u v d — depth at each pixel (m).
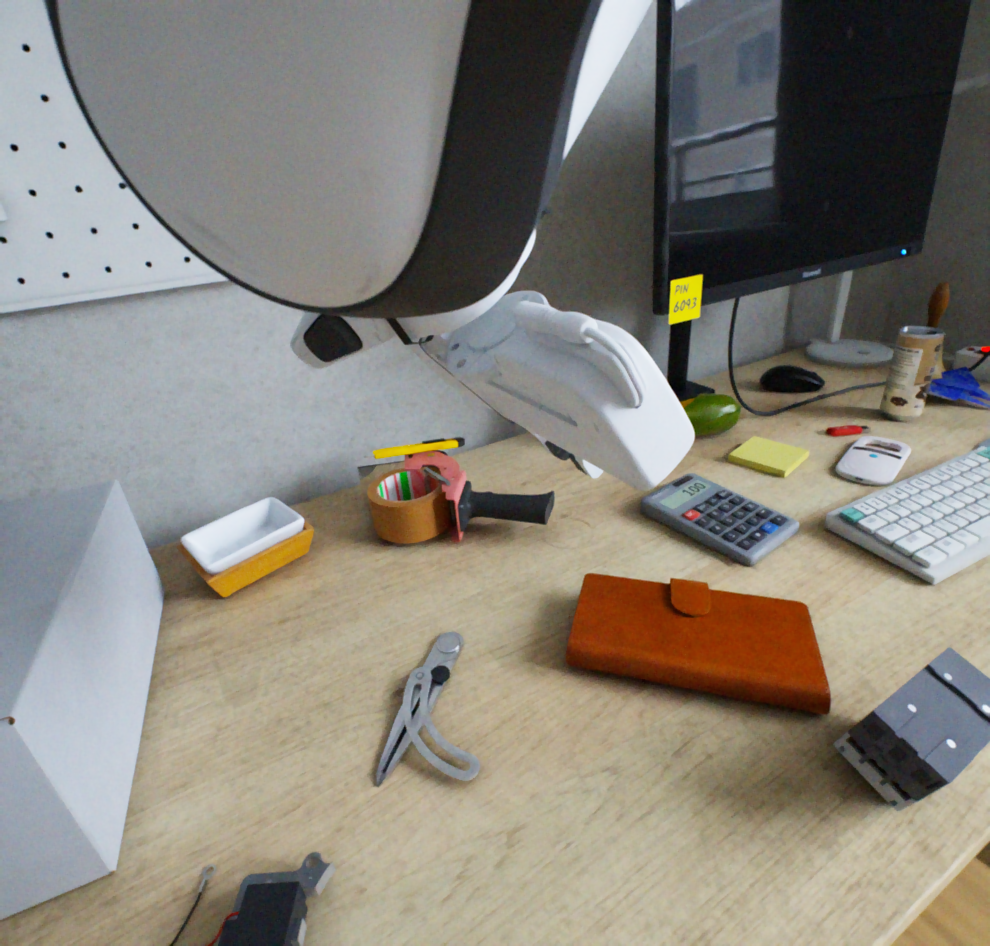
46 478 0.638
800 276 0.740
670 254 0.624
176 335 0.649
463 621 0.532
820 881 0.319
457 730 0.427
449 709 0.445
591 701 0.440
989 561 0.544
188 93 0.080
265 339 0.696
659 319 0.999
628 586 0.521
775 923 0.304
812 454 0.763
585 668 0.462
